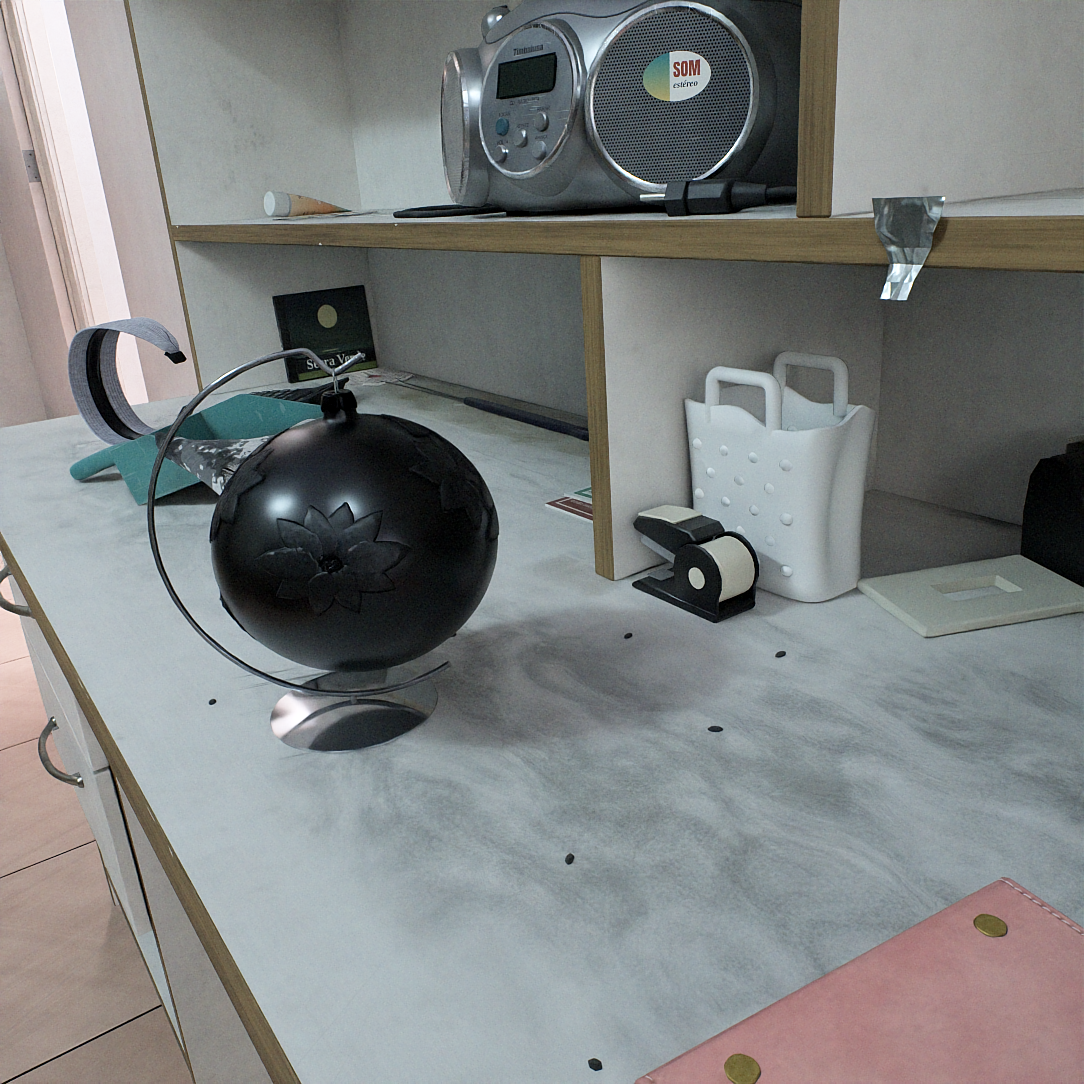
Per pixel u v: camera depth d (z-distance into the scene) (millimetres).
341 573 402
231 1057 1084
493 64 621
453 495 430
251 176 1299
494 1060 295
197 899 373
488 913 354
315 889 373
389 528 408
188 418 967
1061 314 621
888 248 403
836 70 404
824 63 406
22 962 1348
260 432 988
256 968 337
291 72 1296
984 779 411
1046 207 393
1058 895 344
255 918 360
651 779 426
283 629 419
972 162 473
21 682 2158
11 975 1326
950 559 634
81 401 1085
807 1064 266
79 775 1060
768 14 551
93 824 1097
